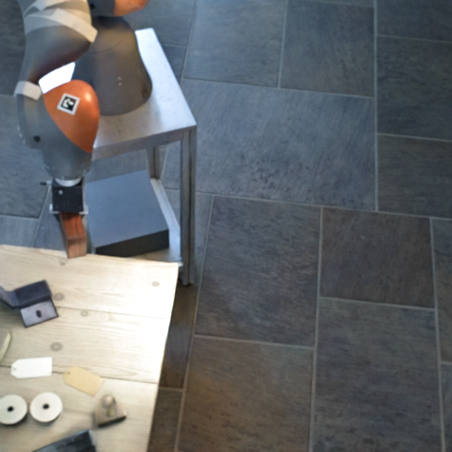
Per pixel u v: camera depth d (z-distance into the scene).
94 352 2.004
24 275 2.129
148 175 3.163
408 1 4.108
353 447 2.699
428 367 2.885
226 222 3.234
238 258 3.133
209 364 2.859
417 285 3.090
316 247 3.178
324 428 2.734
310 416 2.762
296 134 3.533
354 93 3.698
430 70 3.808
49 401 1.898
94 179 3.339
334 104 3.650
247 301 3.019
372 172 3.419
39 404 1.893
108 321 2.057
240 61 3.796
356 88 3.718
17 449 1.851
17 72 3.696
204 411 2.754
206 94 3.658
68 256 1.892
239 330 2.945
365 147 3.502
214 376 2.833
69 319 2.056
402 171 3.429
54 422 1.890
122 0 2.140
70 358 1.991
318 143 3.506
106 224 2.886
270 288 3.057
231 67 3.769
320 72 3.772
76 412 1.909
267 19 3.982
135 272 2.148
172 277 2.143
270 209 3.281
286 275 3.095
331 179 3.388
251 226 3.227
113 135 2.392
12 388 1.939
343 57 3.839
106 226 2.881
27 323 2.036
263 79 3.729
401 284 3.090
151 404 1.928
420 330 2.974
